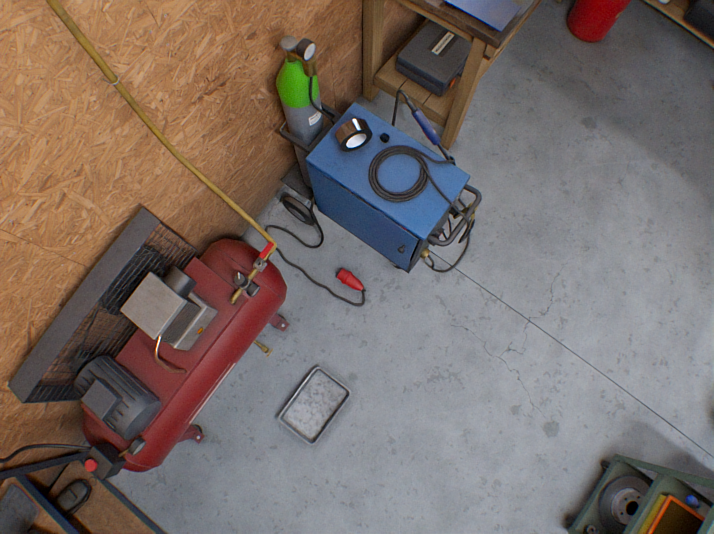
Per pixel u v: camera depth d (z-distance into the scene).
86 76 0.901
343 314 2.125
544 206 2.234
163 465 1.974
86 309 1.229
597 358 2.058
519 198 2.245
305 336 2.104
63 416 1.678
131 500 1.936
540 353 2.069
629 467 1.816
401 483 1.949
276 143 1.911
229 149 1.622
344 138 1.463
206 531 1.905
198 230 1.795
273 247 1.567
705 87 2.409
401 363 2.070
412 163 1.556
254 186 1.988
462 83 1.783
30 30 0.714
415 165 1.554
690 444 1.949
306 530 1.906
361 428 2.006
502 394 2.030
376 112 2.365
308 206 2.249
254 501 1.937
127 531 1.794
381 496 1.937
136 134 1.160
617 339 2.076
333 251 2.194
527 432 1.988
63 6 0.742
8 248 0.985
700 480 1.266
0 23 0.653
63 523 1.418
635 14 2.535
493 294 2.136
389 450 1.983
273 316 1.923
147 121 1.114
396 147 1.562
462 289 2.144
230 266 1.616
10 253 1.000
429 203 1.522
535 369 2.053
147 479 1.959
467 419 2.008
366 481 1.953
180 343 1.417
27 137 0.859
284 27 1.418
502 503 1.918
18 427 1.425
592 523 1.766
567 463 1.951
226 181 1.749
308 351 2.088
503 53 2.450
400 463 1.969
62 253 1.175
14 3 0.652
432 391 2.039
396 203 1.523
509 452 1.970
